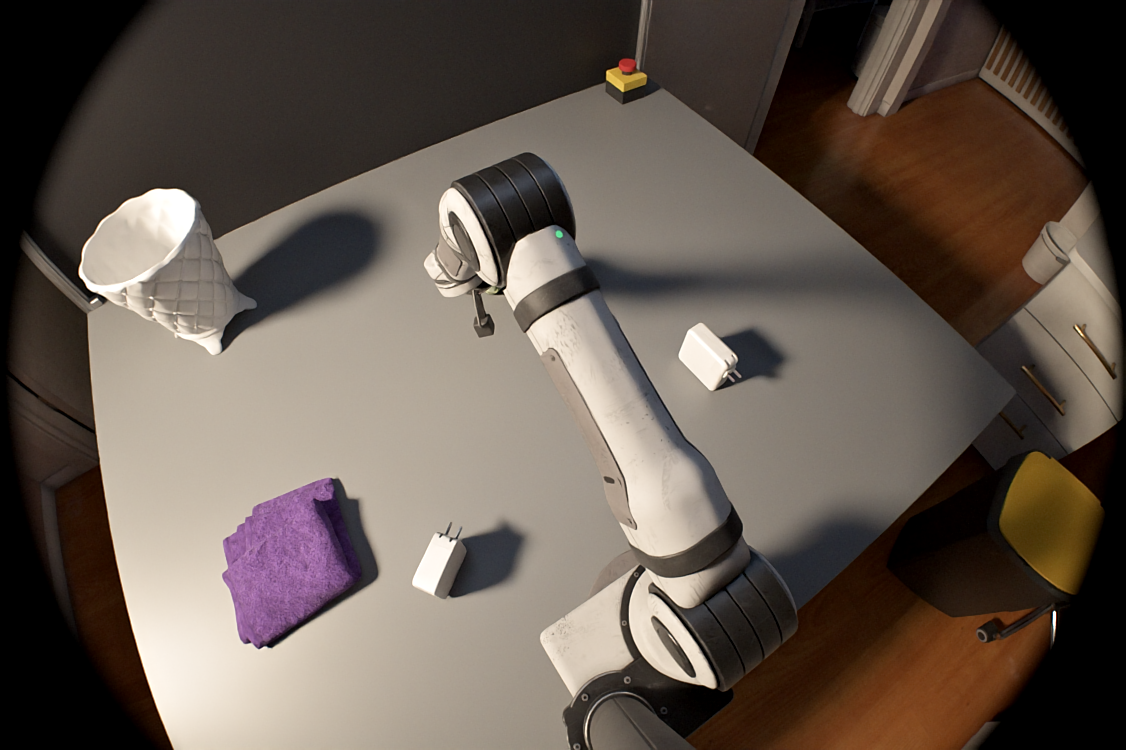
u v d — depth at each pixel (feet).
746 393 2.409
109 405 2.367
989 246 6.226
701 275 2.781
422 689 1.781
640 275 2.780
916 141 7.372
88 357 4.991
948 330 2.603
